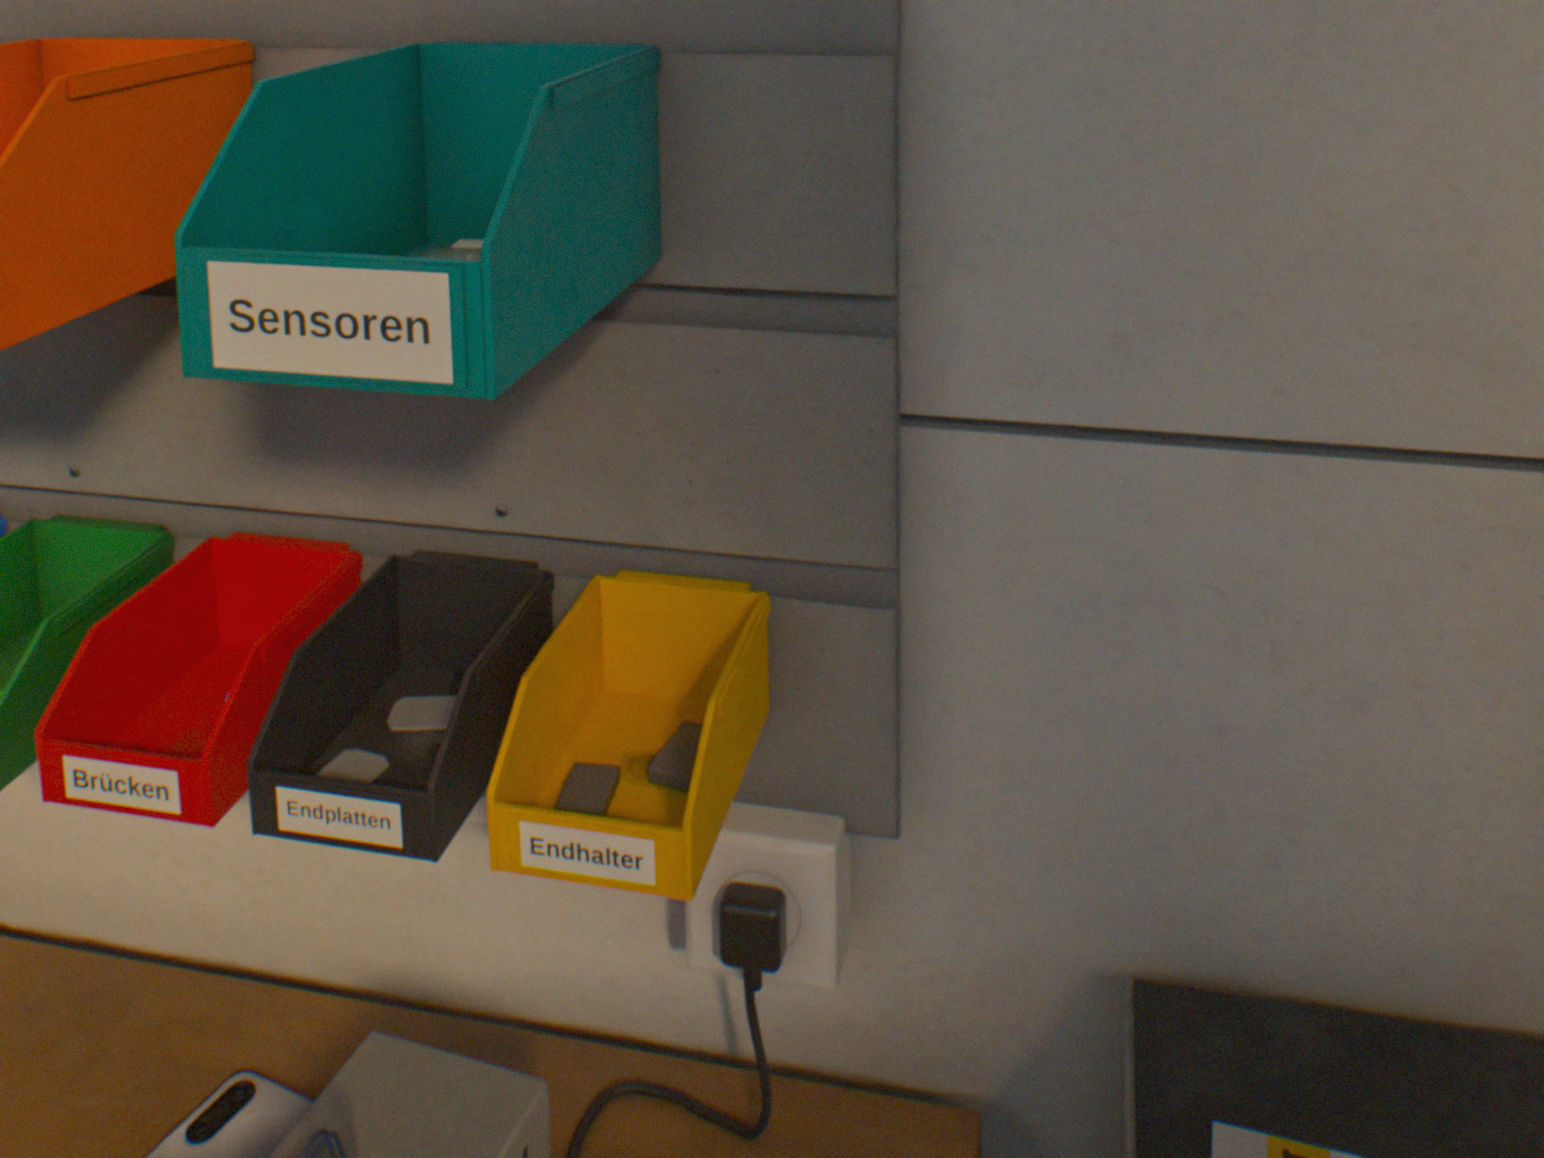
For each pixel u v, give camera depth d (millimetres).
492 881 946
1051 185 819
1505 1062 750
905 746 872
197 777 755
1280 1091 733
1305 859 822
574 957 938
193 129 832
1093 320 821
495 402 874
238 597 923
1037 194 822
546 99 665
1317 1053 757
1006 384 836
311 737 801
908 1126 833
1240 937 835
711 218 831
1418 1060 751
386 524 916
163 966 967
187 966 1009
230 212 675
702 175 830
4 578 928
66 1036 907
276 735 767
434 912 959
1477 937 804
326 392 900
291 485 912
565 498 869
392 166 826
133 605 848
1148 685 834
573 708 821
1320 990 828
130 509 959
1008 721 855
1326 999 827
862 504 826
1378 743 807
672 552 872
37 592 957
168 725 842
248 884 991
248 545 915
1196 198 802
